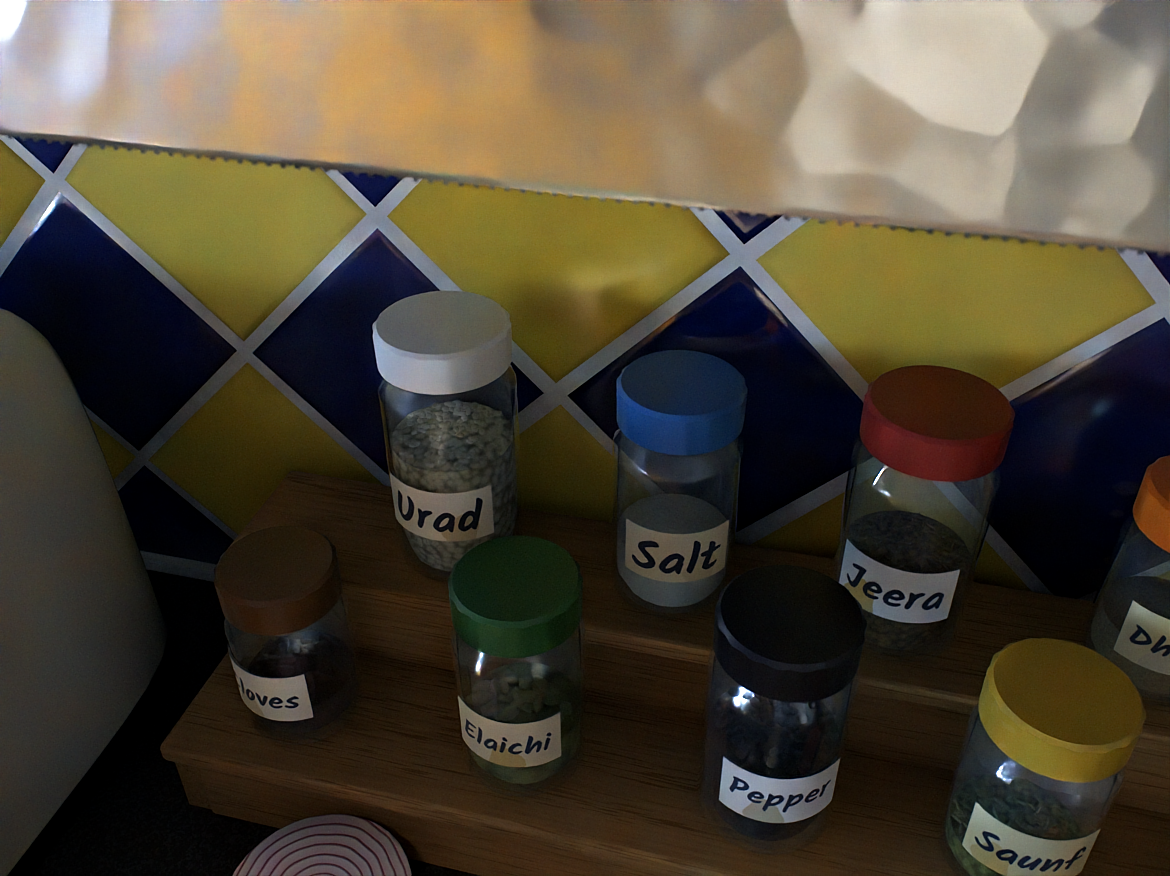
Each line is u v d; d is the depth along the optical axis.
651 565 0.406
